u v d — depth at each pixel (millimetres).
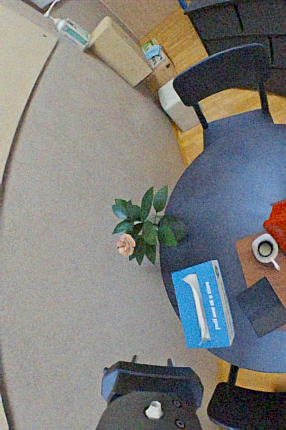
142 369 155
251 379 735
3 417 145
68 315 318
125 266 490
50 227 348
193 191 531
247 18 482
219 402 354
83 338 323
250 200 402
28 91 363
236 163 440
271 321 307
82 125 512
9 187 294
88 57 678
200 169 522
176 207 568
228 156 459
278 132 353
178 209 561
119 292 444
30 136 355
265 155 379
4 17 312
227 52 438
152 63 1156
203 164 516
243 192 418
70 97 501
